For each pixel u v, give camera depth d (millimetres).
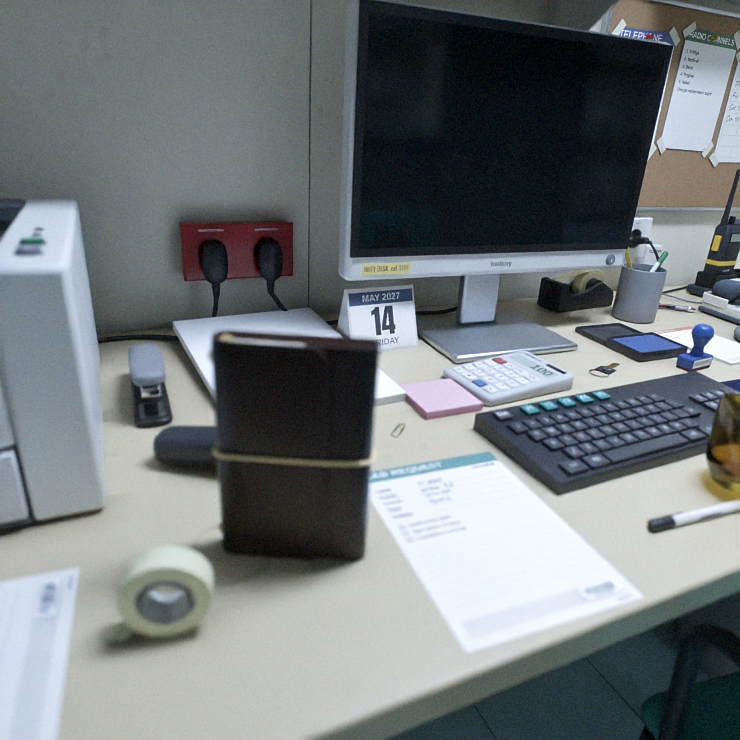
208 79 781
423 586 411
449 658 356
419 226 786
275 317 859
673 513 509
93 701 317
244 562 423
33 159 733
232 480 403
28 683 325
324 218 924
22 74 696
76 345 408
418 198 769
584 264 929
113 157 769
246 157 839
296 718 315
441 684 340
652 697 676
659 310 1130
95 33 711
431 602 397
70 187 761
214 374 375
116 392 667
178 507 478
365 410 380
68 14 693
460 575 423
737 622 1161
